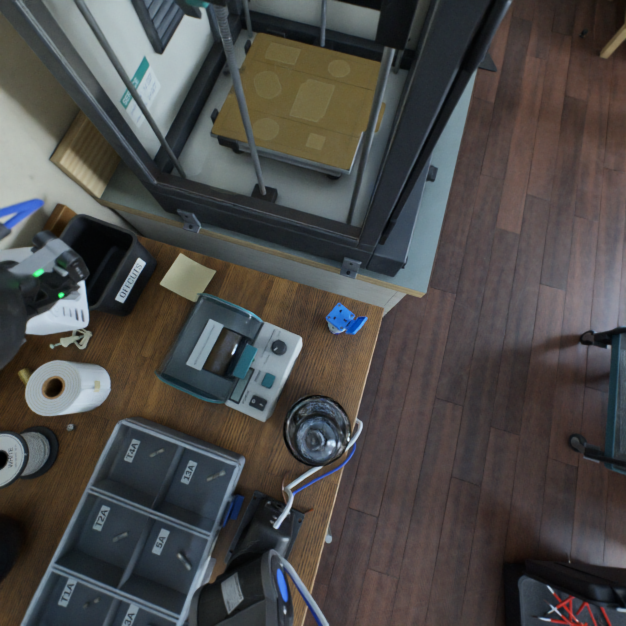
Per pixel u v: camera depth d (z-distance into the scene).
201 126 0.494
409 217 0.462
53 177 0.475
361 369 0.480
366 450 1.288
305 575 0.412
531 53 1.838
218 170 0.474
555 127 1.709
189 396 0.466
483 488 1.260
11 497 0.429
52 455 0.440
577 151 1.672
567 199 1.598
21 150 0.422
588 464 1.288
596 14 1.926
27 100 0.412
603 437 1.316
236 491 0.436
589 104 1.752
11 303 0.159
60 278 0.237
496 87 1.771
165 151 0.459
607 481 1.274
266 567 0.293
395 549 1.202
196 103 0.484
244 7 0.498
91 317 0.493
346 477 1.261
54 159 0.459
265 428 0.457
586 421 1.330
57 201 0.492
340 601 1.157
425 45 0.181
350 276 0.512
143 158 0.409
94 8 0.311
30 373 0.458
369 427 1.310
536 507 1.246
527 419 1.328
